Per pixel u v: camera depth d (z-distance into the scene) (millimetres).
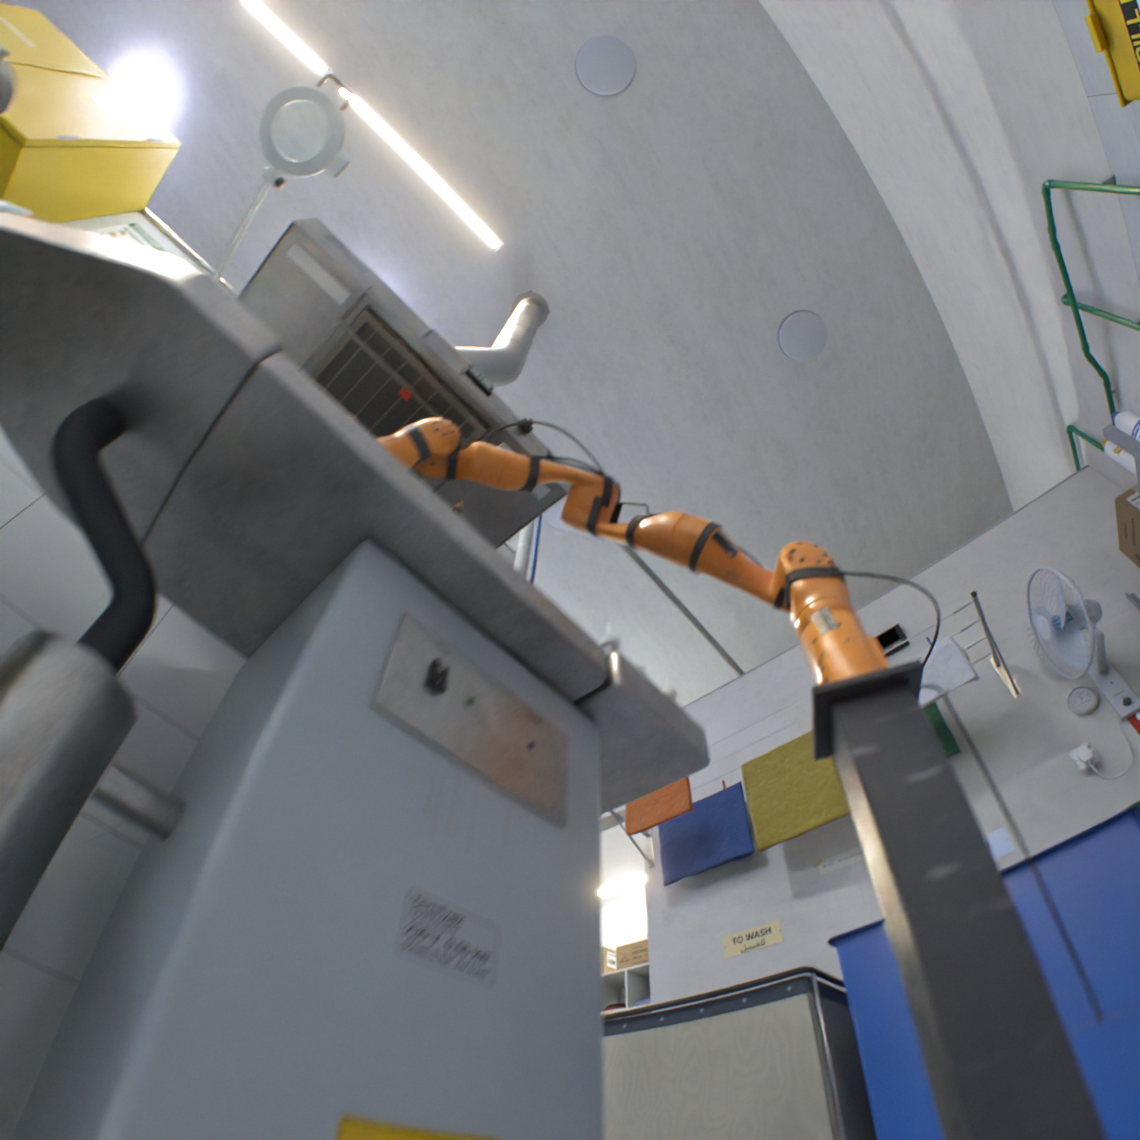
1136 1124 680
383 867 447
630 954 4342
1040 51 1017
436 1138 333
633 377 3354
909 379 3242
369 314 1176
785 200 2663
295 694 471
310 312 1155
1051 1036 313
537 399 3457
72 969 509
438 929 452
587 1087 462
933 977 385
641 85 2340
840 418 3444
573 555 4167
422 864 480
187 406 562
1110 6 633
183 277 493
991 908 406
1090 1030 848
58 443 491
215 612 749
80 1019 348
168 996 268
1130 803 1462
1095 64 899
